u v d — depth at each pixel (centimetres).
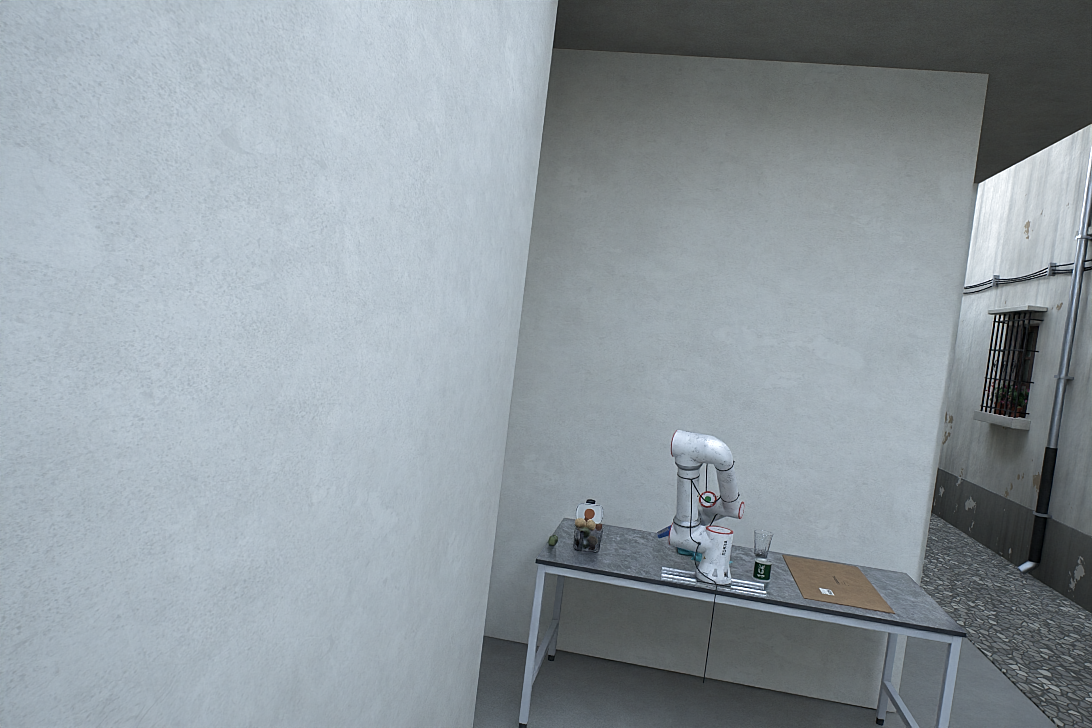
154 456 92.4
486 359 255.1
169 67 86.3
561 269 406.6
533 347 410.4
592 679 384.3
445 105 181.7
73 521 80.5
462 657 276.3
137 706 95.0
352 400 149.4
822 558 387.9
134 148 82.5
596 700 362.4
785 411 388.9
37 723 78.9
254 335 111.2
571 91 402.8
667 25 357.7
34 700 78.1
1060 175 748.2
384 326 161.1
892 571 370.5
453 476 232.1
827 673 389.1
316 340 131.0
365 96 137.8
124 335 84.7
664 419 399.6
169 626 99.6
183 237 92.6
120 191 81.3
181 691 104.1
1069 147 736.8
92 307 79.4
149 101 83.8
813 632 389.7
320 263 128.8
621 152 399.3
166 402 93.3
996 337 819.1
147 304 87.7
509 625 417.4
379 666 185.7
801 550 389.6
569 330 406.8
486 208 230.7
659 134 395.6
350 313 143.4
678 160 394.4
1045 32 317.8
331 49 123.1
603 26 367.7
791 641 391.8
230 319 104.7
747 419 392.3
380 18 139.8
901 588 342.7
